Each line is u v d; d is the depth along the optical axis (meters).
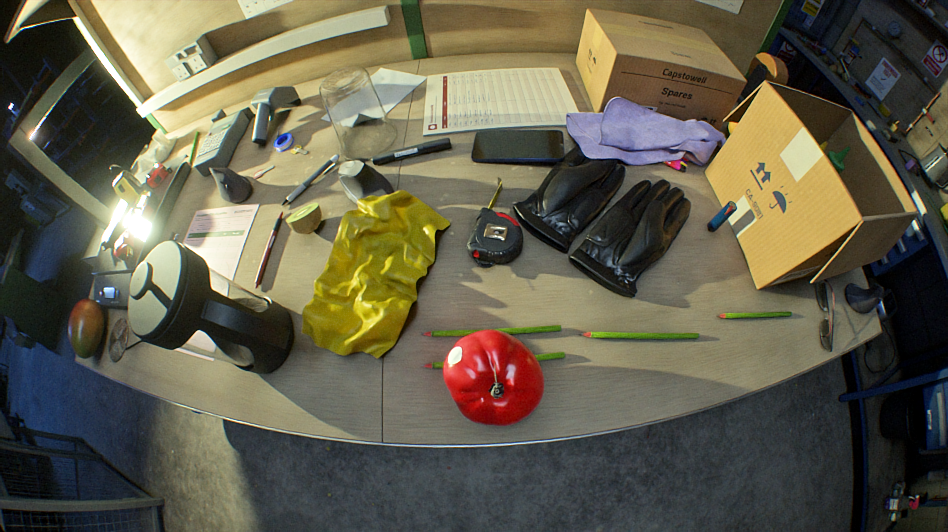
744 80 0.413
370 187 0.453
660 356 0.355
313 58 0.618
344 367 0.363
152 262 0.207
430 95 0.585
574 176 0.436
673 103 0.498
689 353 0.354
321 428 0.327
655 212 0.410
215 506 0.863
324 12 0.515
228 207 0.490
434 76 0.618
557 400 0.341
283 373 0.357
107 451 0.844
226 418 0.322
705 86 0.448
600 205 0.432
